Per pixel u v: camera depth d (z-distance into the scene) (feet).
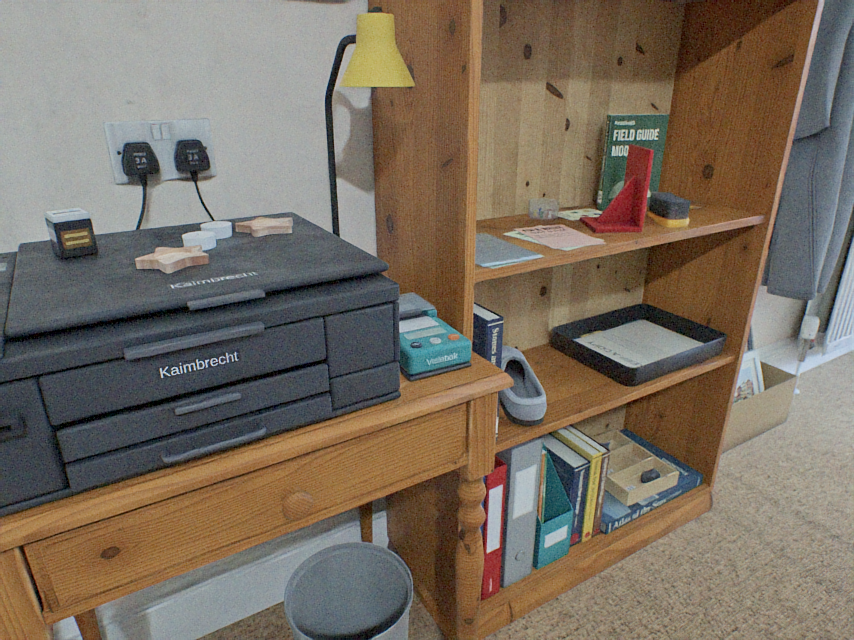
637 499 4.589
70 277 1.949
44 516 1.673
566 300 4.641
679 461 5.082
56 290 1.830
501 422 3.607
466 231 2.738
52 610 1.802
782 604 4.127
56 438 1.686
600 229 3.563
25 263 2.098
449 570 3.633
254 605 4.044
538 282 4.415
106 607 3.512
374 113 3.282
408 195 3.135
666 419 5.174
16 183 2.639
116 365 1.660
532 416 3.514
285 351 1.921
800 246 5.570
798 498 5.163
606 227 3.585
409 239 3.224
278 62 3.046
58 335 1.647
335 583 3.569
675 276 4.800
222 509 1.985
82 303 1.724
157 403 1.939
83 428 1.642
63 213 2.129
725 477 5.437
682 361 4.198
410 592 3.231
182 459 1.765
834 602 4.141
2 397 1.537
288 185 3.284
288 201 3.314
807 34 3.631
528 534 3.886
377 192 3.446
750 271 4.247
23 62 2.514
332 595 3.586
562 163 4.152
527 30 3.648
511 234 3.555
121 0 2.620
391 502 4.252
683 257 4.701
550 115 3.958
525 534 3.869
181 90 2.858
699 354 4.285
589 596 4.194
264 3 2.922
